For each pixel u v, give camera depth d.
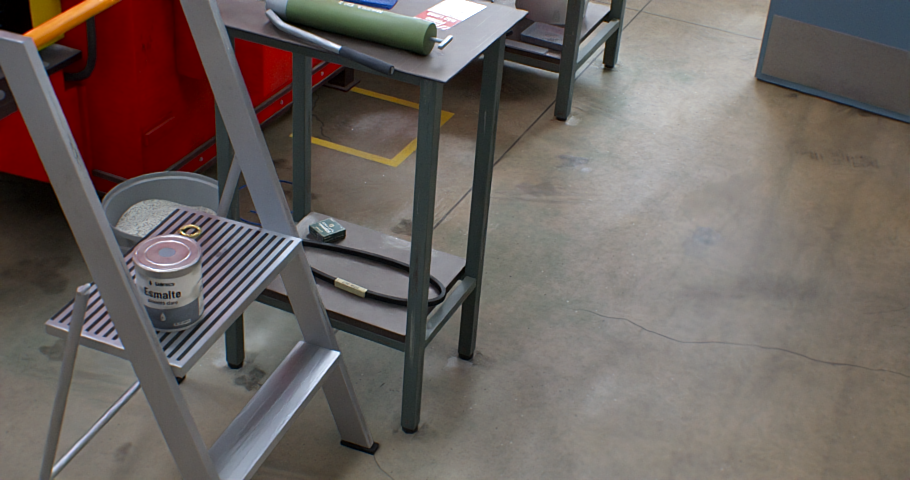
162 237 1.879
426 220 2.112
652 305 2.825
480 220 2.404
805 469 2.379
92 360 2.500
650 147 3.500
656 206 3.215
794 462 2.395
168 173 2.693
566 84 3.528
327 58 2.036
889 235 3.180
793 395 2.577
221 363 2.526
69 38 2.691
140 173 2.800
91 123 2.790
